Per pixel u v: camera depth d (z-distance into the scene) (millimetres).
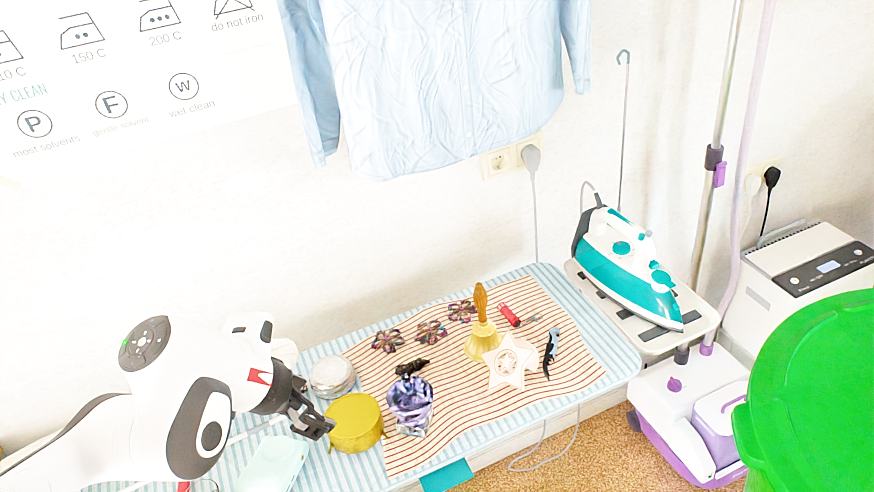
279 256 1315
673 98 1538
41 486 659
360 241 1379
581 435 2085
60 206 1083
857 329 1208
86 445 717
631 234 1250
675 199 1740
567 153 1491
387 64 1081
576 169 1529
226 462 1093
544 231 1596
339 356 1205
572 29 1244
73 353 1238
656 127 1566
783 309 1772
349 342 1283
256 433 1133
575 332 1241
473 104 1196
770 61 1608
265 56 1090
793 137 1809
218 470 1082
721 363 1940
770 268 1808
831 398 1098
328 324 1465
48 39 947
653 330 1253
